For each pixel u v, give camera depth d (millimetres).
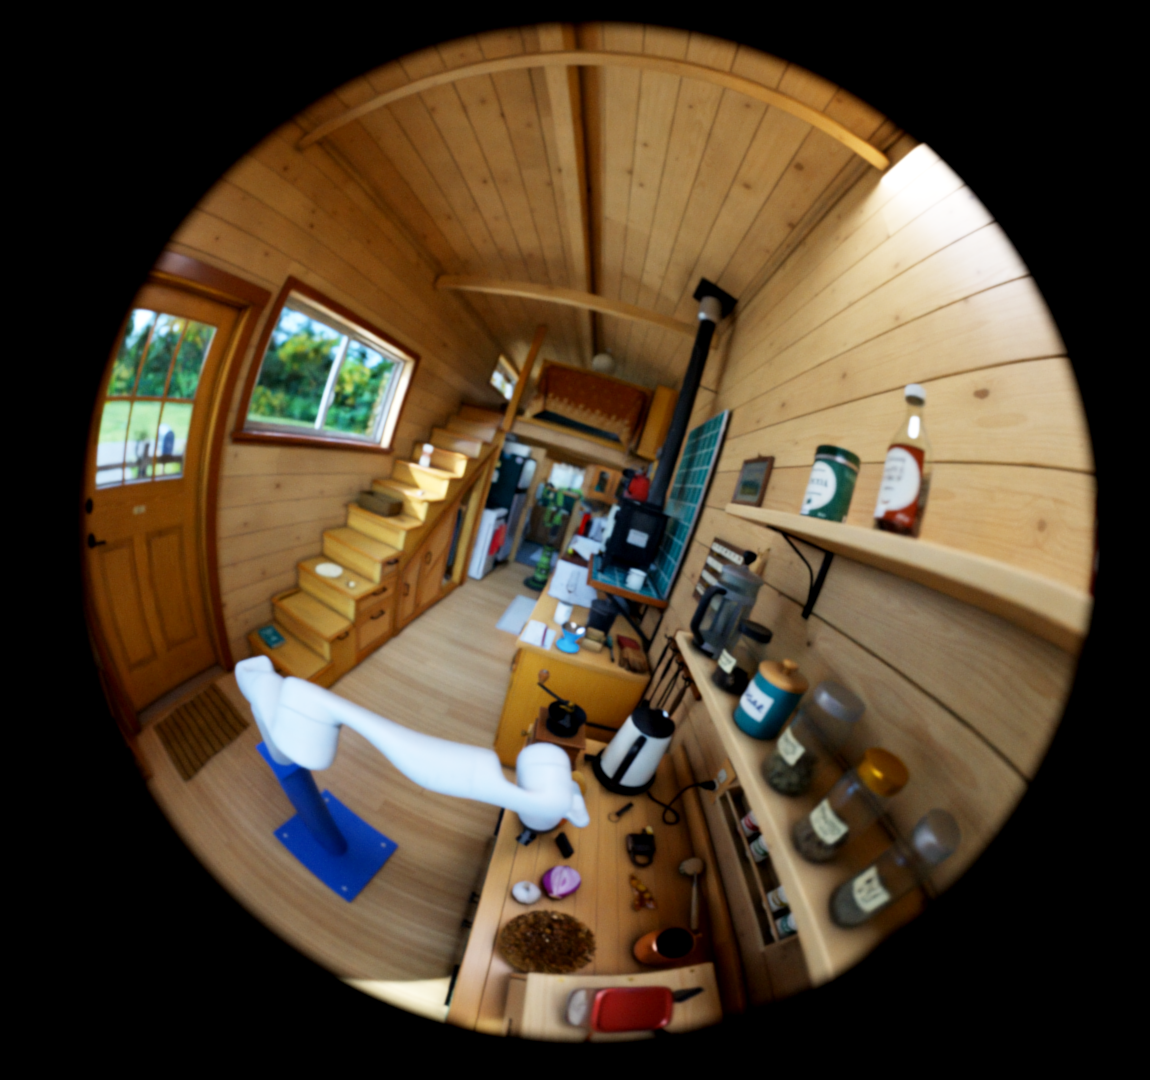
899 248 260
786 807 232
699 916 272
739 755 337
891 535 227
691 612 1217
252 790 467
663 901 324
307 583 1621
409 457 2747
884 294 374
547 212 1375
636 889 355
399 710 1545
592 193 1167
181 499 612
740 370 1394
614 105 433
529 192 1162
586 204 1263
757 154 454
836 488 383
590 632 1586
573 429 3426
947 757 126
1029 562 91
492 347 3525
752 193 687
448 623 2761
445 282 1917
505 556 4757
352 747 1112
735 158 535
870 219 314
